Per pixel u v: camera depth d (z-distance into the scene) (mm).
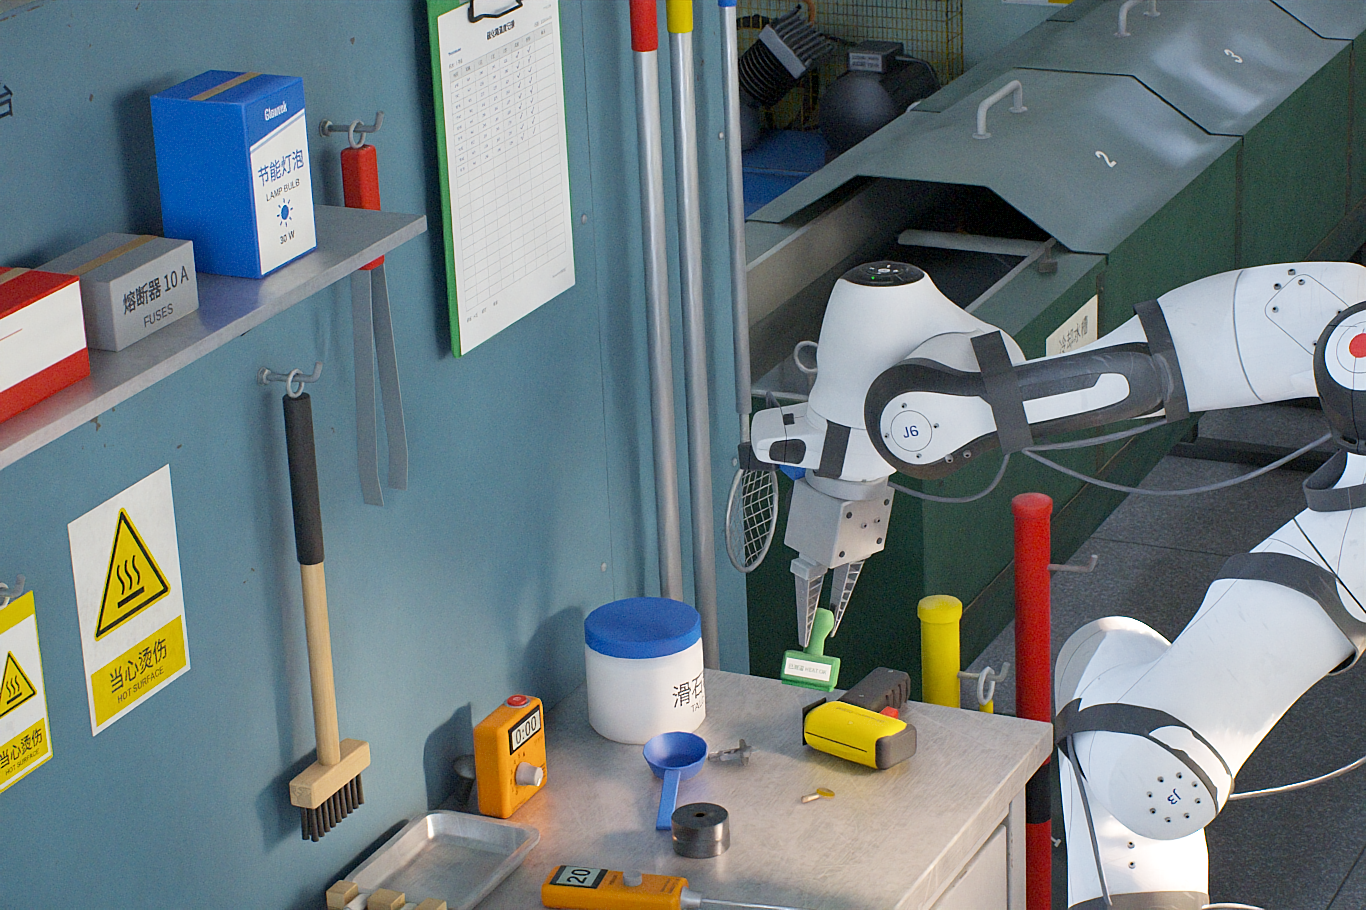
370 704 2850
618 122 3142
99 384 2200
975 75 5112
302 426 2622
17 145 2312
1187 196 4534
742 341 3356
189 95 2382
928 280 2816
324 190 2683
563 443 3119
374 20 2721
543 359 3062
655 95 3098
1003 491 4002
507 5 2877
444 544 2934
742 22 6417
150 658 2537
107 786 2506
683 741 3039
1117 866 2617
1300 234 5086
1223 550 5652
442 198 2819
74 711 2456
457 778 3009
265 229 2397
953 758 3028
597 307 3151
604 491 3210
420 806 2953
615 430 3215
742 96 6235
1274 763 4892
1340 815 4729
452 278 2850
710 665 3378
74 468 2419
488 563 3013
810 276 4434
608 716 3082
